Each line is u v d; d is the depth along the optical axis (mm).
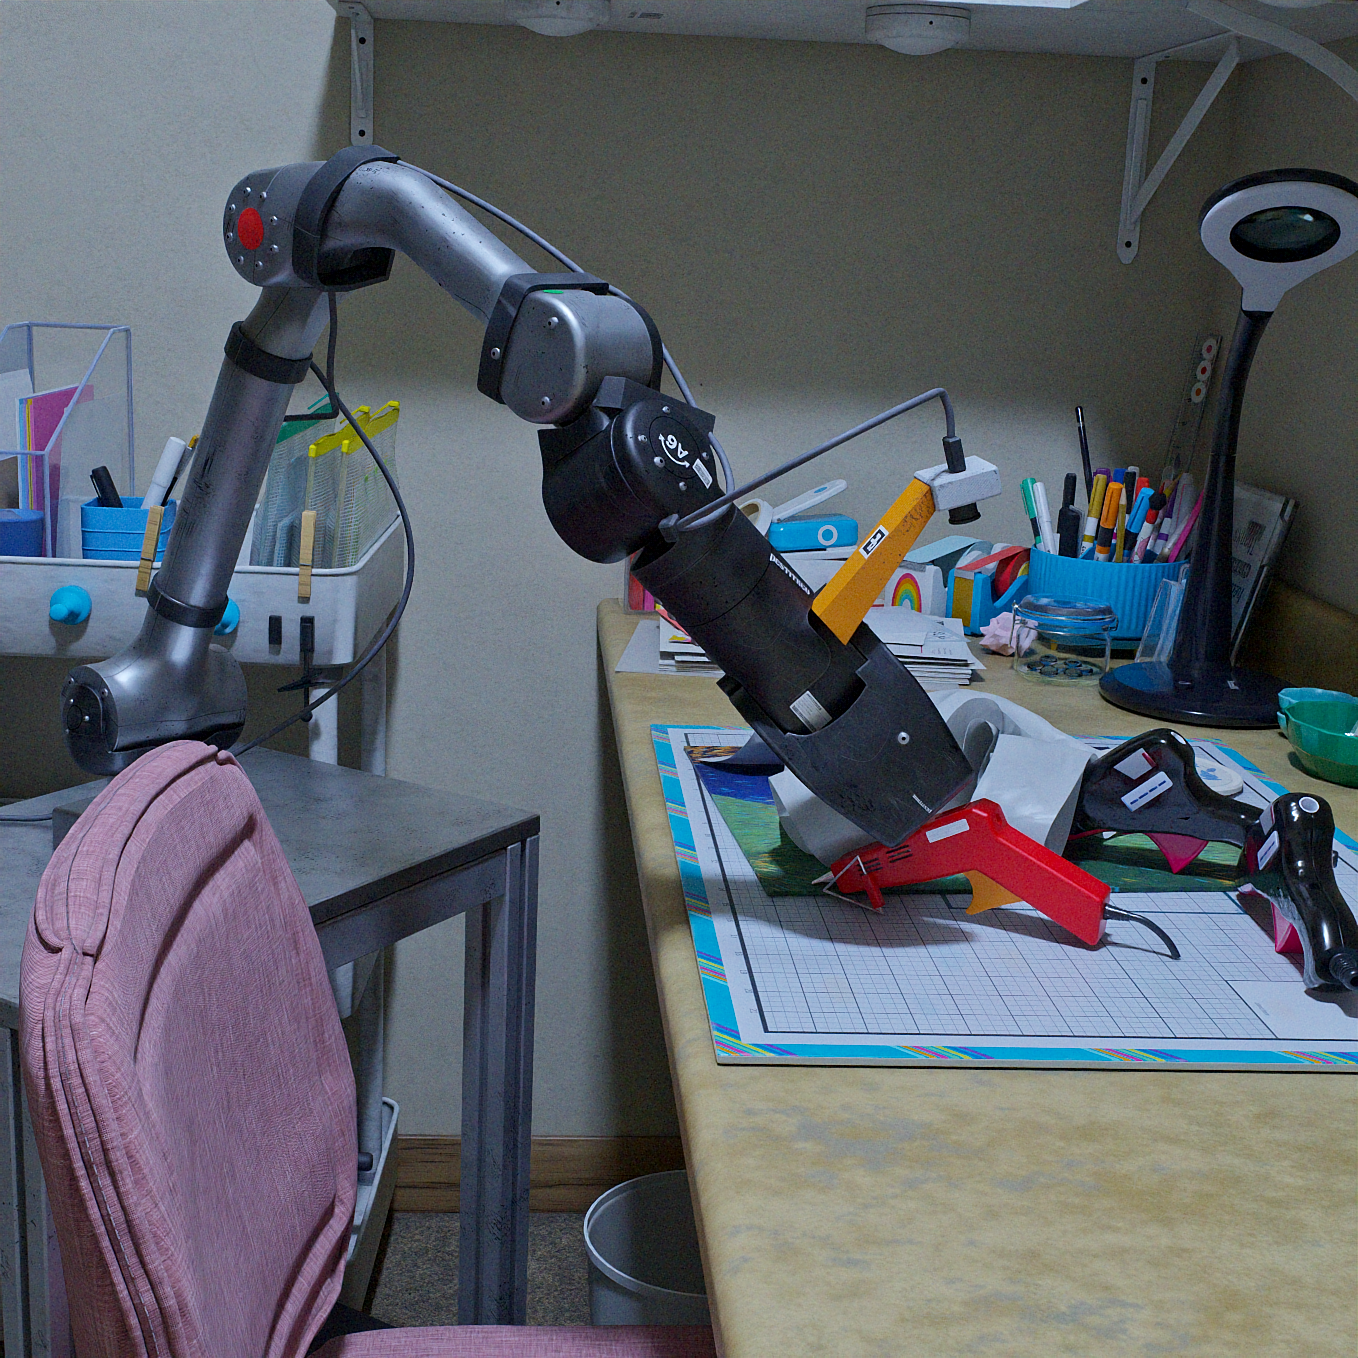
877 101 1909
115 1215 701
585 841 2070
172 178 1879
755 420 1975
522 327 959
